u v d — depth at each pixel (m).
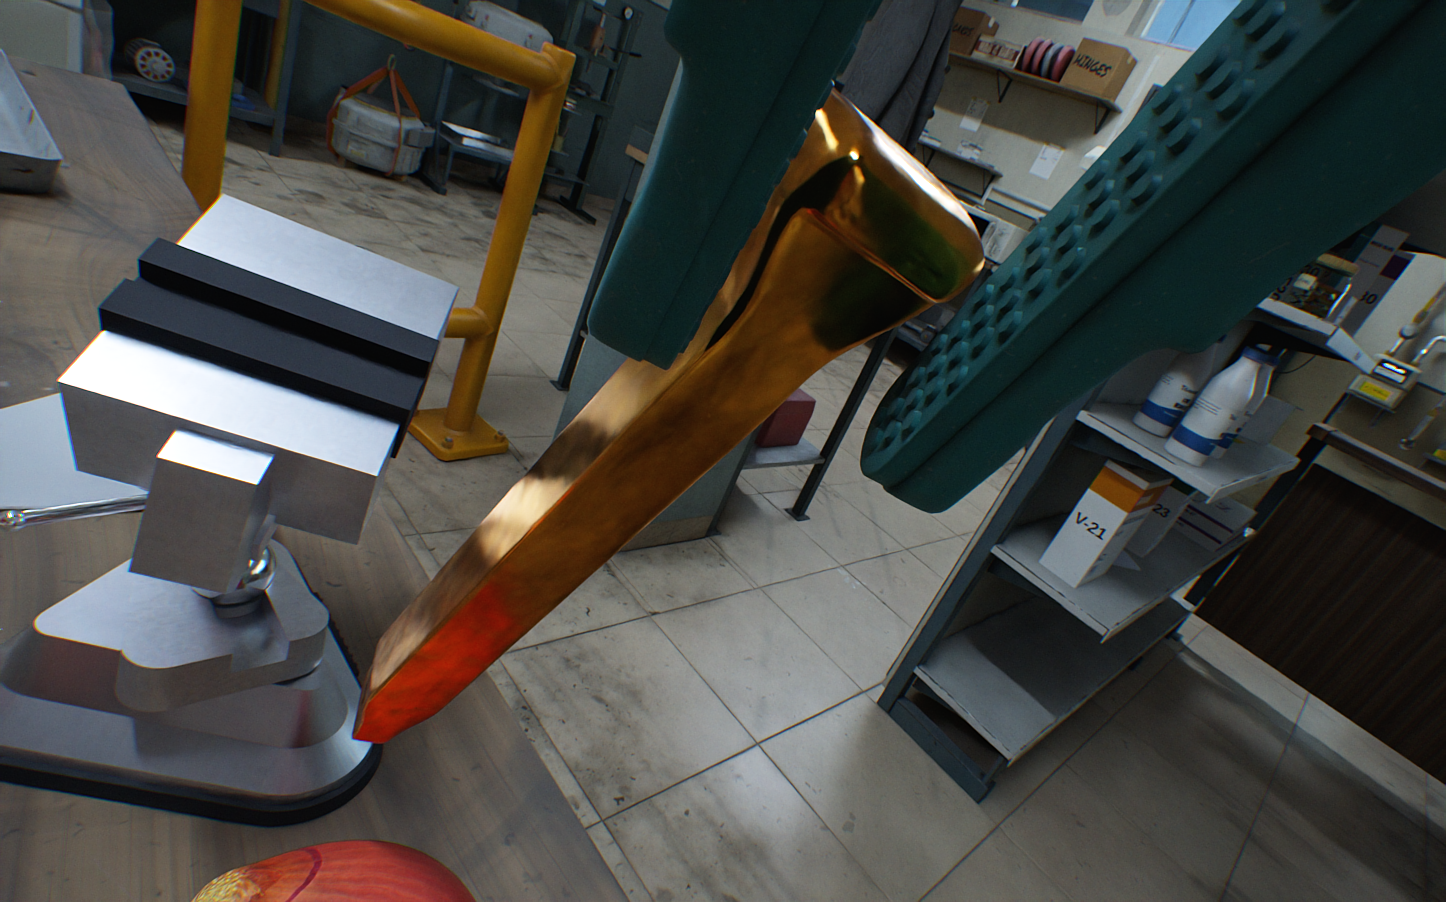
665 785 1.381
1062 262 0.069
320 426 0.200
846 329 0.097
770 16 0.057
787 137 0.064
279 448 0.192
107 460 0.197
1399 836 2.259
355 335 0.213
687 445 0.110
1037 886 1.520
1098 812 1.802
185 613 0.231
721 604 1.945
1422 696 2.442
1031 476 1.561
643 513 0.121
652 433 0.107
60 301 0.449
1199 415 1.399
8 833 0.211
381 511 0.395
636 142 2.386
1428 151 0.053
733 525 2.335
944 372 0.085
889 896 1.360
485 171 5.315
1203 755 2.226
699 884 1.235
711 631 1.831
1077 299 0.068
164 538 0.187
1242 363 1.366
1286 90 0.053
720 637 1.824
